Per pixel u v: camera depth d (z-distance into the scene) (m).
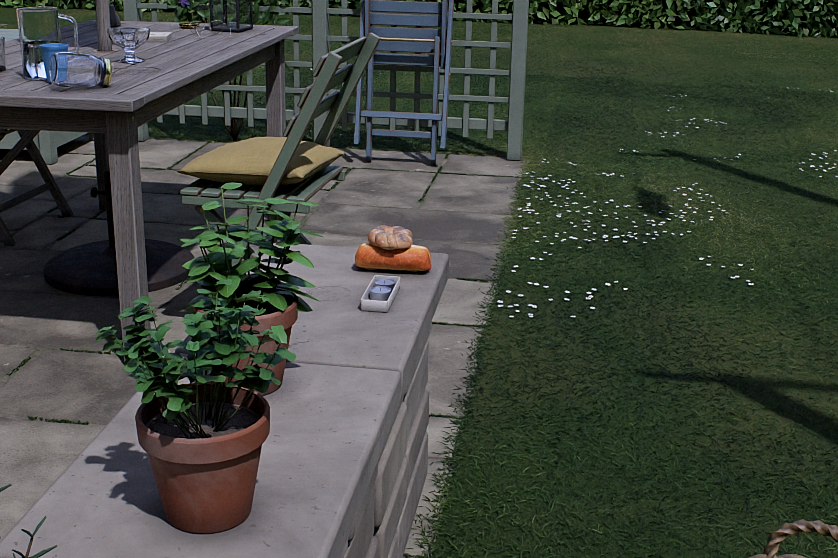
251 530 1.284
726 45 9.681
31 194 4.145
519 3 5.072
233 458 1.226
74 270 3.547
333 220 4.311
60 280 3.507
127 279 2.883
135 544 1.251
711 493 2.387
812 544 2.202
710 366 3.034
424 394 2.333
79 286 3.471
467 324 3.310
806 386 2.923
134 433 1.506
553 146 5.623
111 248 3.648
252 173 2.935
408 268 2.141
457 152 5.444
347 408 1.593
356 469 1.427
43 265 3.745
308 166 2.973
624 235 4.176
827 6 10.402
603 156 5.434
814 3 10.482
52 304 3.397
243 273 1.565
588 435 2.632
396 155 5.383
